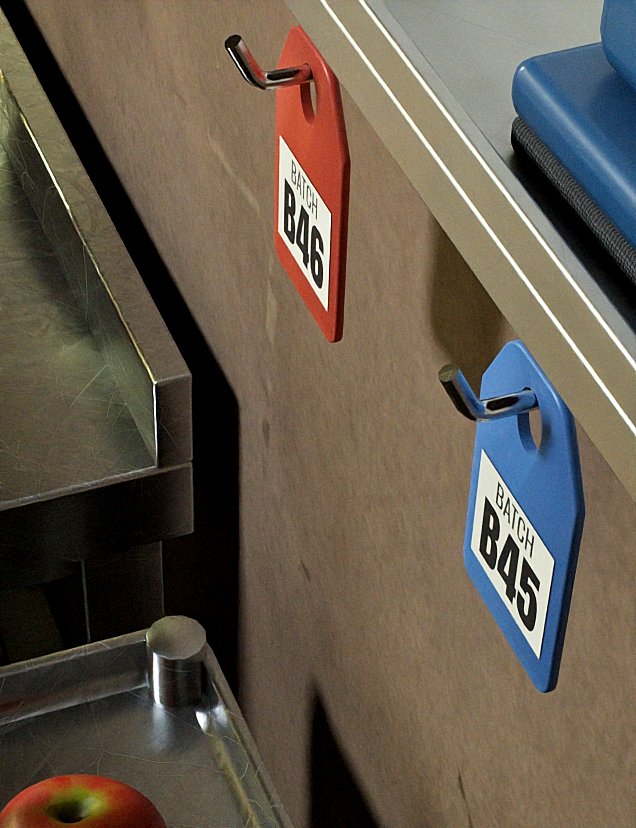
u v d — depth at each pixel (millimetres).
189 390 881
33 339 968
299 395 806
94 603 969
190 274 922
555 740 634
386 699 794
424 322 654
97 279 928
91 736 840
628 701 574
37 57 1125
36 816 733
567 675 612
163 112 898
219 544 996
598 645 584
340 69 379
